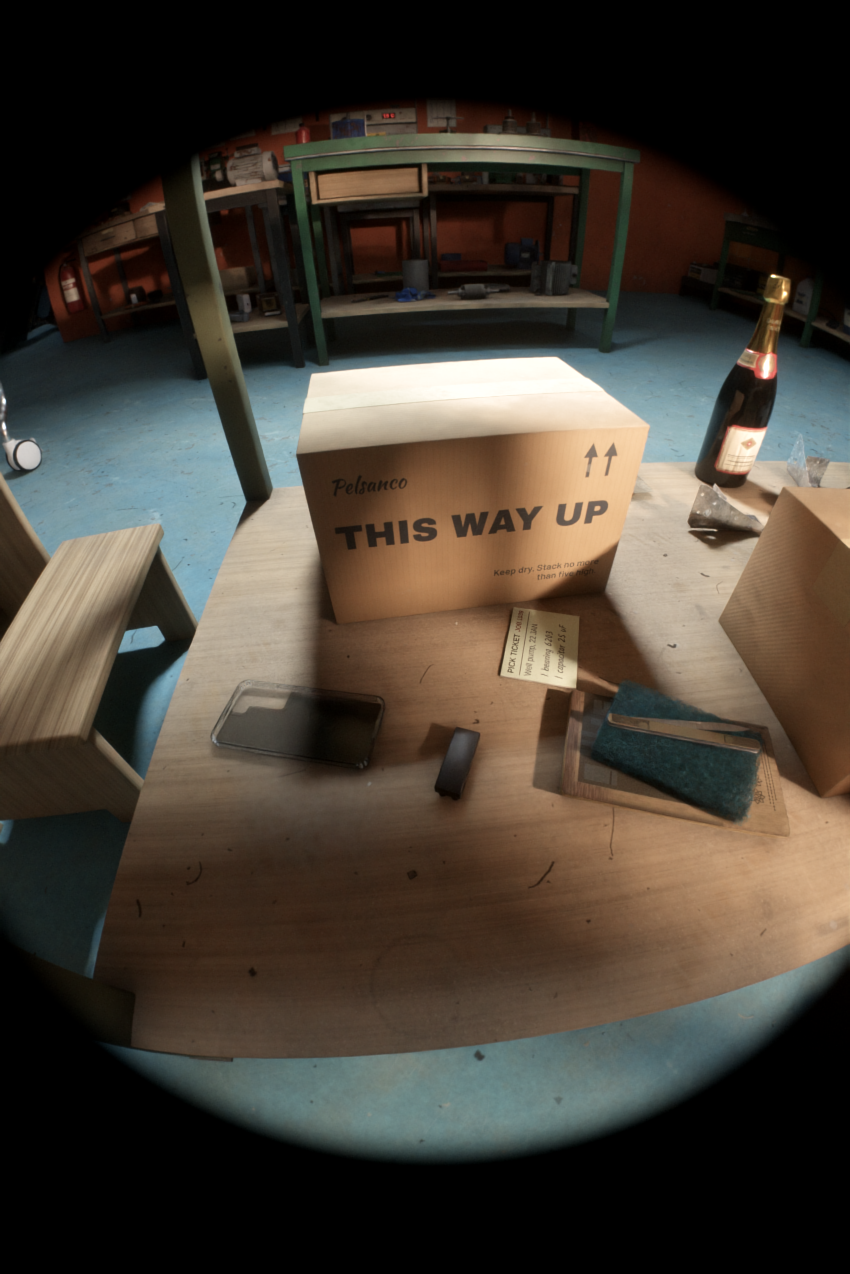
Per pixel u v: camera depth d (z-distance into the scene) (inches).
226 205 60.49
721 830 13.44
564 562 19.98
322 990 10.91
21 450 52.20
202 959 11.36
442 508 17.26
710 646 18.91
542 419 16.52
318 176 61.71
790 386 70.49
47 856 20.18
